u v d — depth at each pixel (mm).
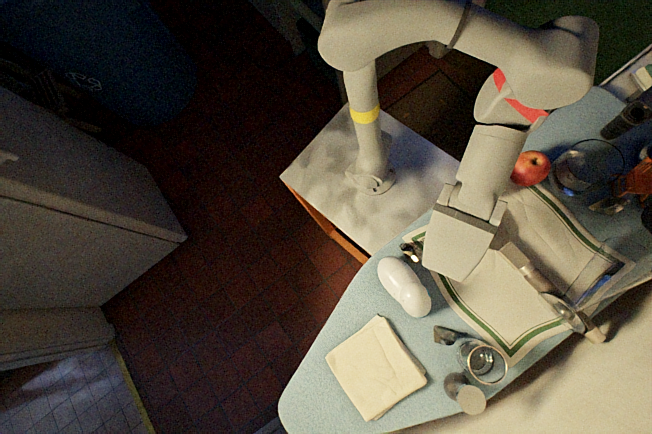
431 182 762
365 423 599
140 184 1615
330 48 351
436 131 1648
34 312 1398
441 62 1751
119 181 1436
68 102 2152
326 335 651
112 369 1630
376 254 677
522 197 653
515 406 578
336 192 797
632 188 589
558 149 666
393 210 761
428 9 301
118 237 1340
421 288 562
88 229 1198
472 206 420
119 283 1626
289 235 1649
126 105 1751
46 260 1192
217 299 1628
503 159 400
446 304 628
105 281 1535
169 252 1692
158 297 1686
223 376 1527
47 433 1604
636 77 690
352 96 456
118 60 1503
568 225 625
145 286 1715
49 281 1292
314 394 627
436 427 713
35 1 1152
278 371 1490
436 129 1652
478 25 307
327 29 334
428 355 610
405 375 597
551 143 671
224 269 1663
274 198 1716
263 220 1695
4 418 1662
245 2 2110
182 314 1640
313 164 827
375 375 606
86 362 1663
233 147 1841
